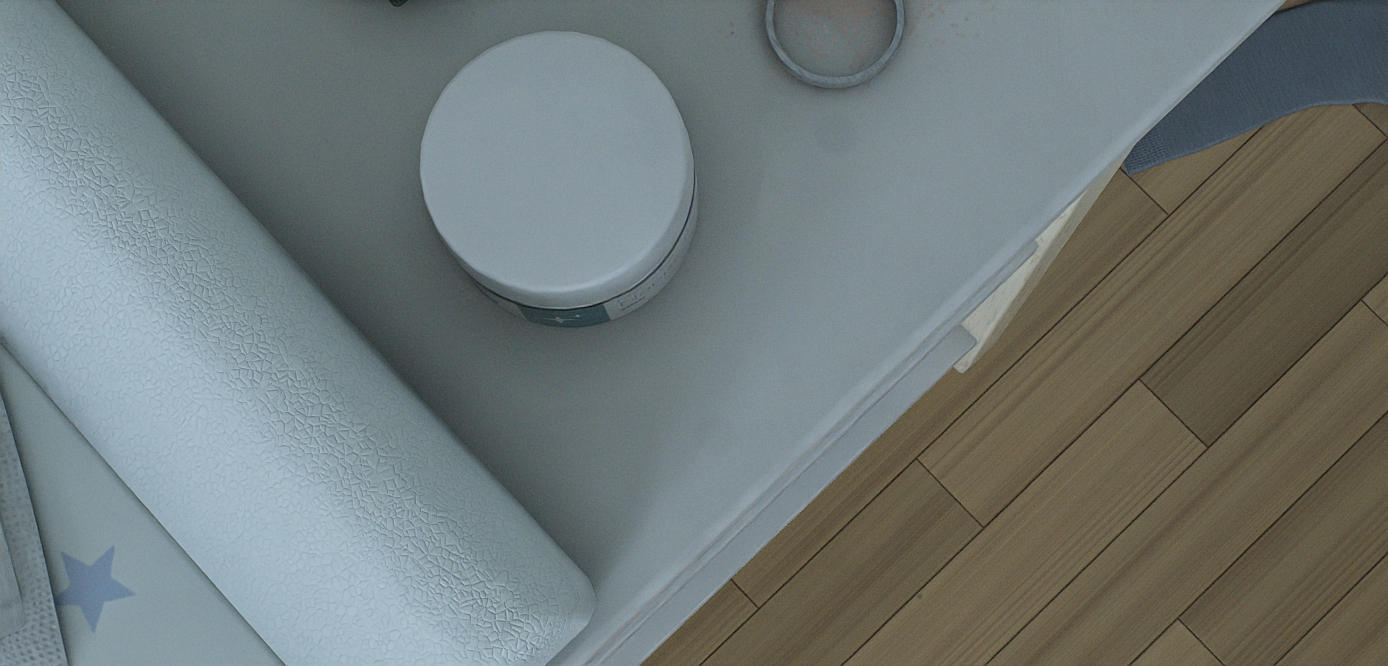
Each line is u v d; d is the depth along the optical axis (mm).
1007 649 1383
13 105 474
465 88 481
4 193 481
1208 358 1412
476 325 523
